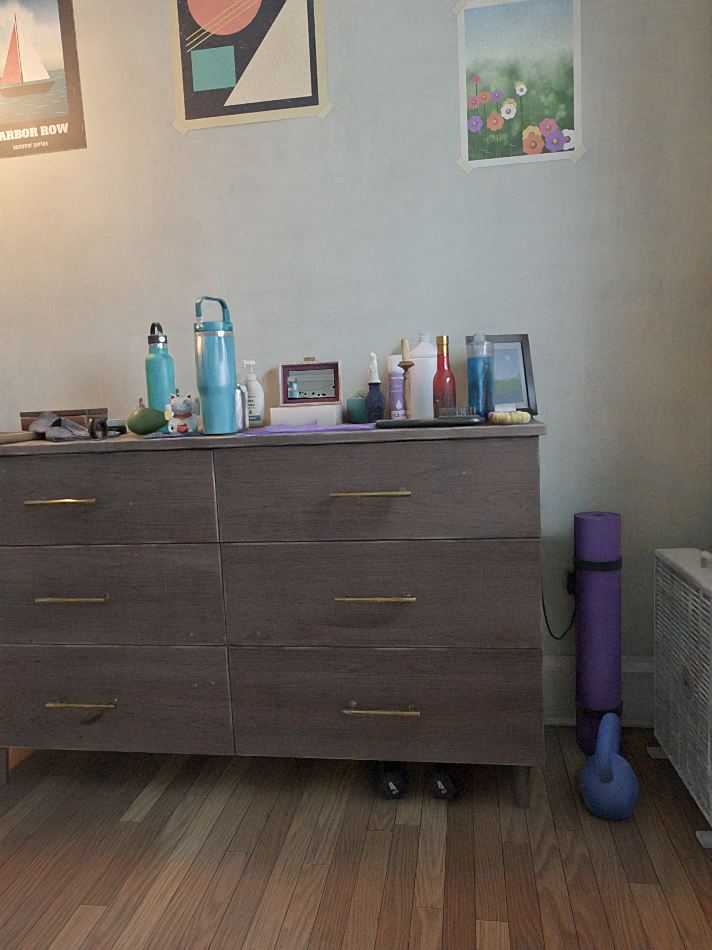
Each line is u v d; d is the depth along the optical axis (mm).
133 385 1993
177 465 1508
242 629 1534
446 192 1798
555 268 1781
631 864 1348
